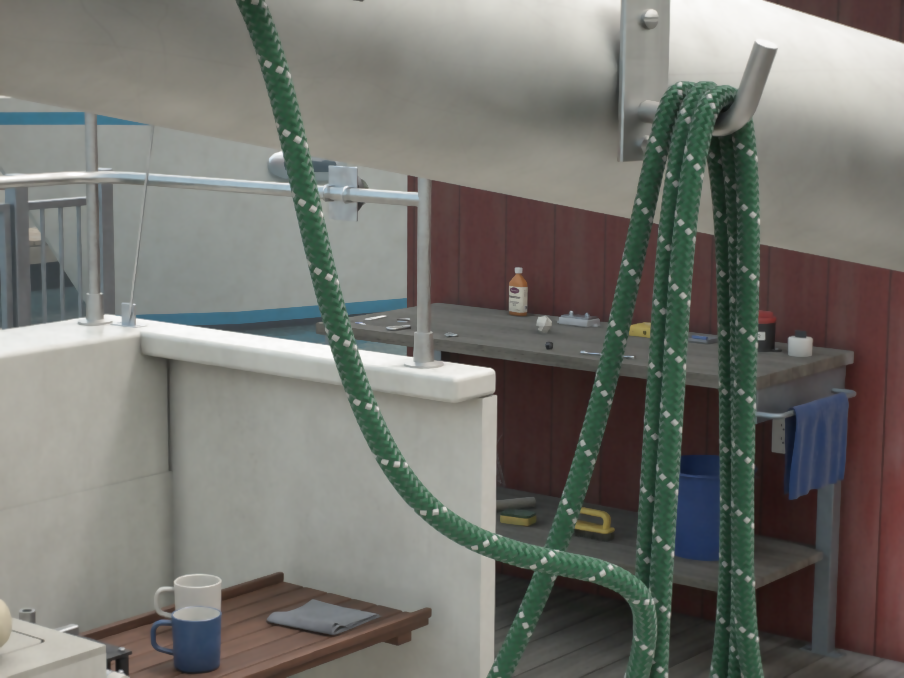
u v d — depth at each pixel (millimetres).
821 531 5491
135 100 592
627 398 5953
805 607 5650
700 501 5342
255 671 3180
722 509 695
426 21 621
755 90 634
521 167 678
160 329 3892
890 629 5487
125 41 568
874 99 760
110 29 562
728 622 699
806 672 5383
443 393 3398
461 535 611
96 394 3791
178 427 3947
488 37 637
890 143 764
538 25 651
